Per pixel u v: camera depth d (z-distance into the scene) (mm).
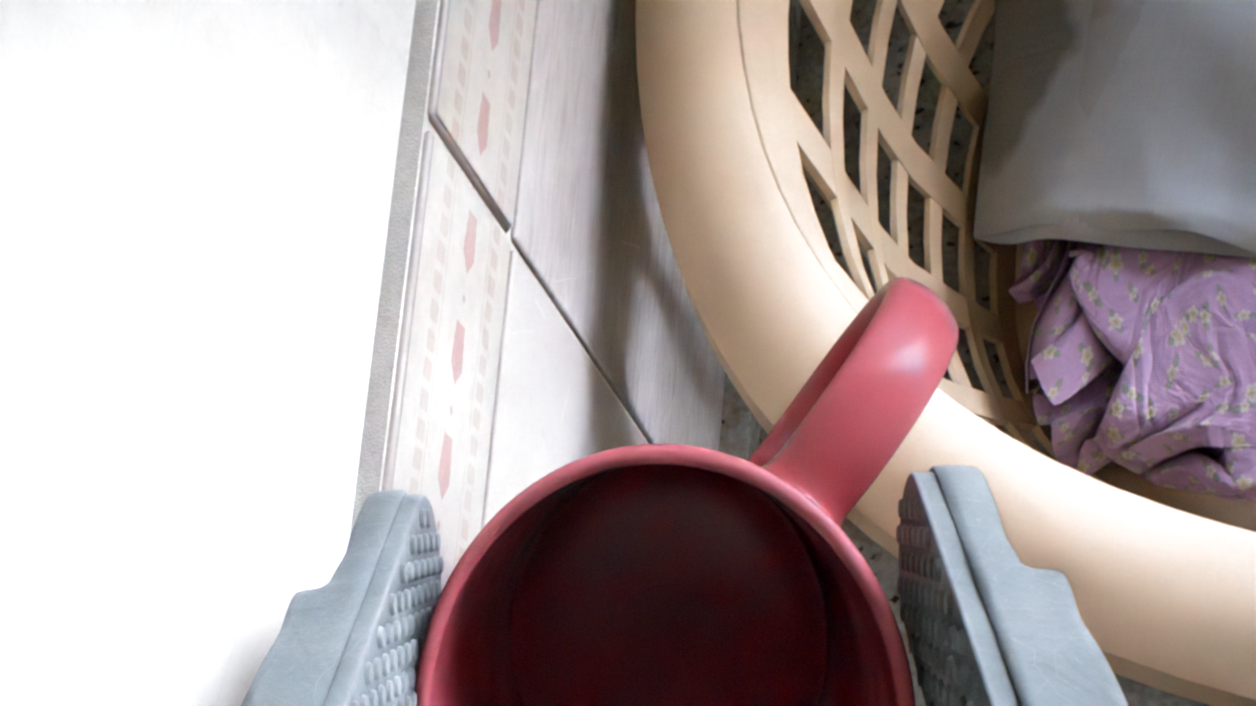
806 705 275
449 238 277
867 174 460
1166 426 457
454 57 277
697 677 278
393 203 267
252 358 220
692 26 357
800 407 255
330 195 243
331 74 242
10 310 166
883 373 188
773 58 379
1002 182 502
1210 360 449
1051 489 291
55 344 175
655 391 446
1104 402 473
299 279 234
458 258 282
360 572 183
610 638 281
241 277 216
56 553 176
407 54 272
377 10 259
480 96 291
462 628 214
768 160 344
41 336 172
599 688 283
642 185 421
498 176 303
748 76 353
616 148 392
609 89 383
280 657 168
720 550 274
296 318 233
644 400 433
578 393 365
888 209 601
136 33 188
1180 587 276
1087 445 479
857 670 224
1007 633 150
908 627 194
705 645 277
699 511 274
